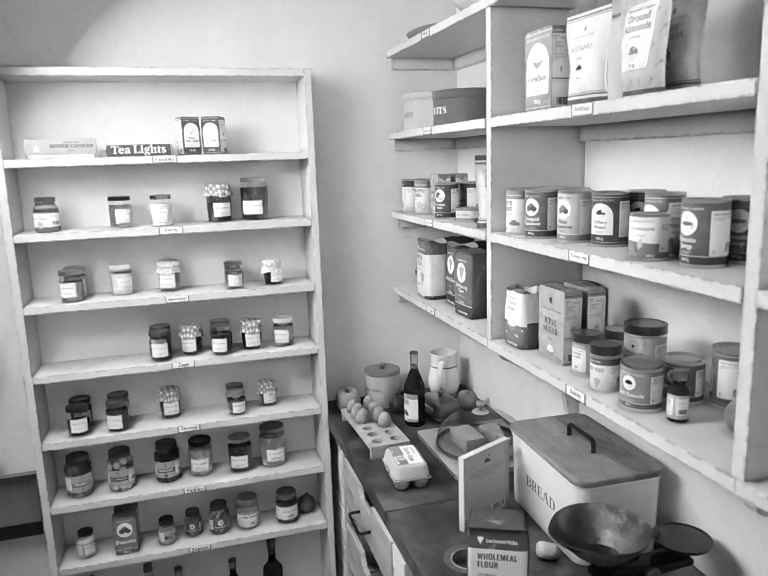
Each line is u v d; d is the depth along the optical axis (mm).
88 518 2379
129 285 2207
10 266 2021
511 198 1623
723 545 1389
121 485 2269
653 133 1458
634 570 1324
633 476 1460
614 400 1304
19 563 2338
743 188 1263
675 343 1477
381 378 2431
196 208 2303
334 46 2341
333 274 2480
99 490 2291
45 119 2126
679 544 1351
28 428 2270
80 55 2124
